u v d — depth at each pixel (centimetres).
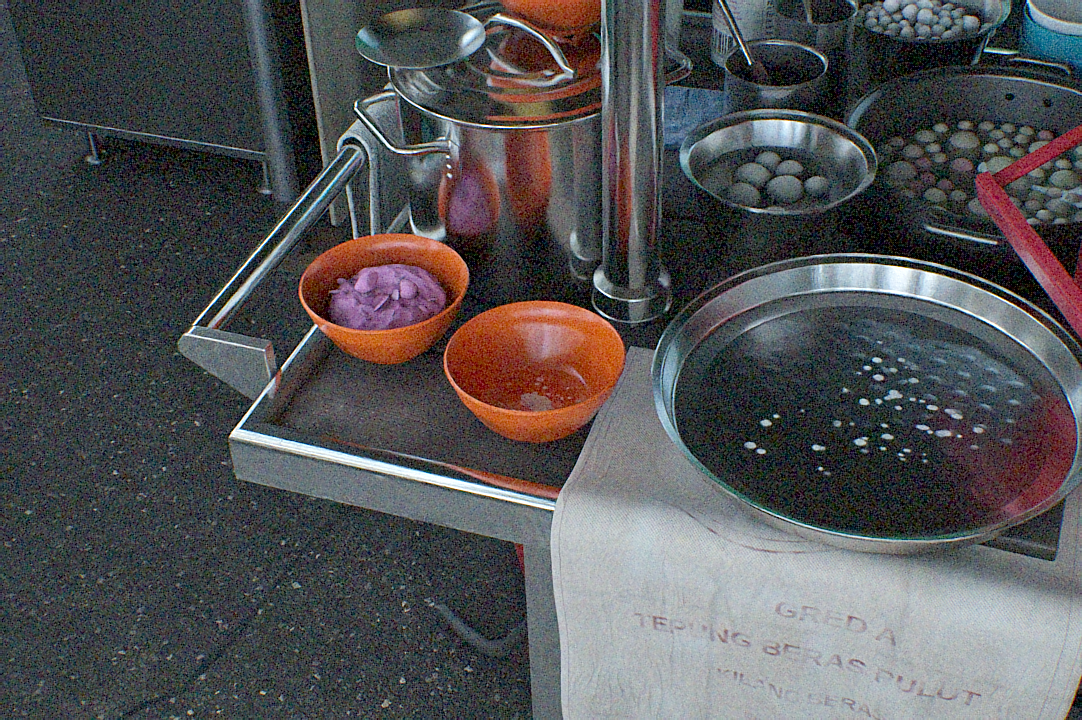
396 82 126.8
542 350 123.9
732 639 113.0
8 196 299.8
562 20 128.0
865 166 133.7
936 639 105.4
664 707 119.9
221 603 212.6
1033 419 116.3
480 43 127.6
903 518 108.3
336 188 145.0
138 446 239.4
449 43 129.8
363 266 131.6
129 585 215.8
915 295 128.9
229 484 231.9
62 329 264.5
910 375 120.9
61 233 288.6
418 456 117.0
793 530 106.6
